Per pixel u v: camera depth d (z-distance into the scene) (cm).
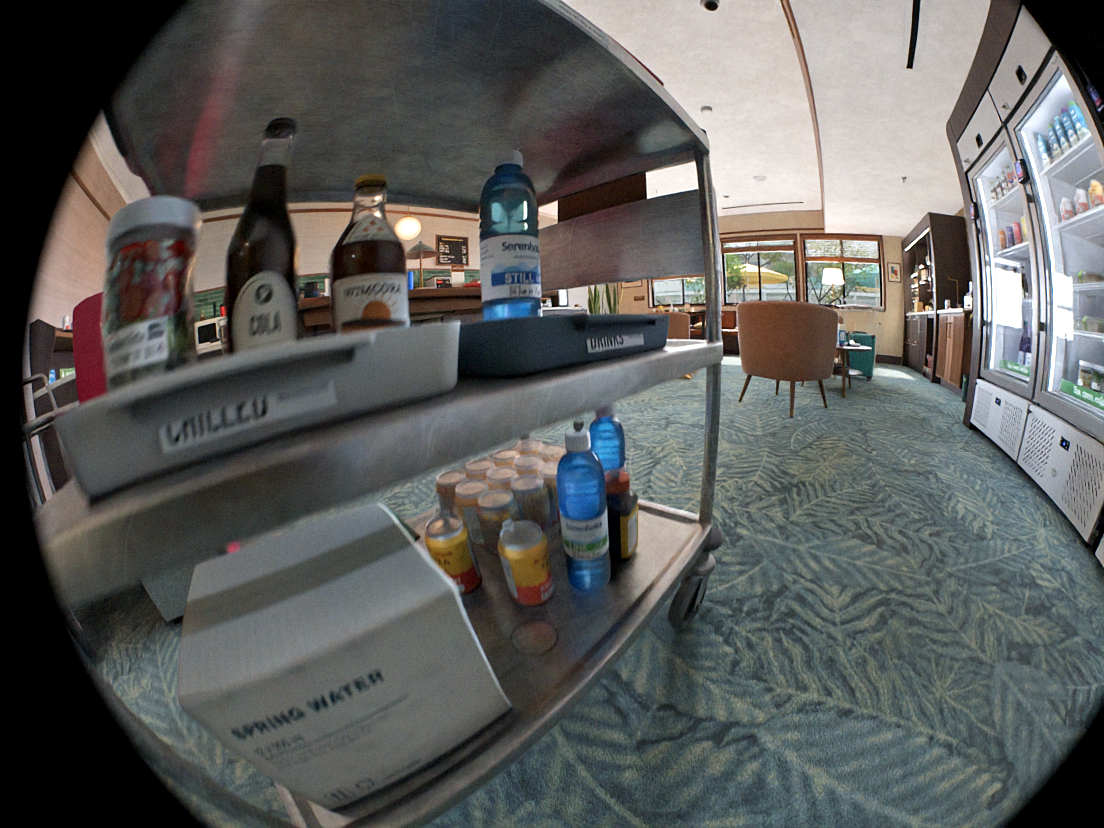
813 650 47.0
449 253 415.1
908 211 276.7
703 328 562.6
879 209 303.2
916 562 59.8
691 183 420.9
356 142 28.1
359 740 11.7
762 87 177.6
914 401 214.1
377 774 11.7
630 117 35.2
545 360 30.0
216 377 9.3
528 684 28.6
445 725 18.3
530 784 27.2
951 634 34.1
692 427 192.4
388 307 20.1
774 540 85.5
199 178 14.0
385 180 19.1
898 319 425.0
